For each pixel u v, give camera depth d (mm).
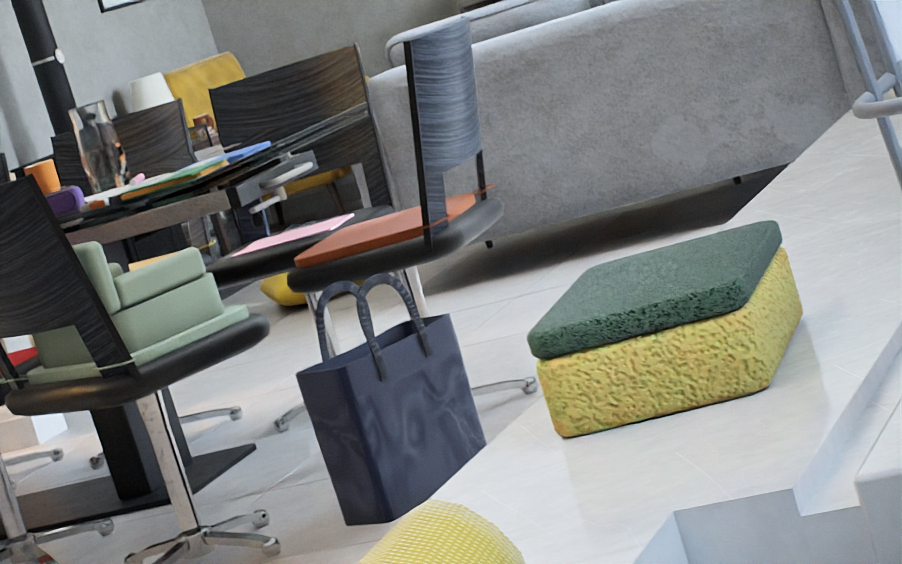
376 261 5085
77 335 4563
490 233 7251
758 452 564
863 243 794
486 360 5985
